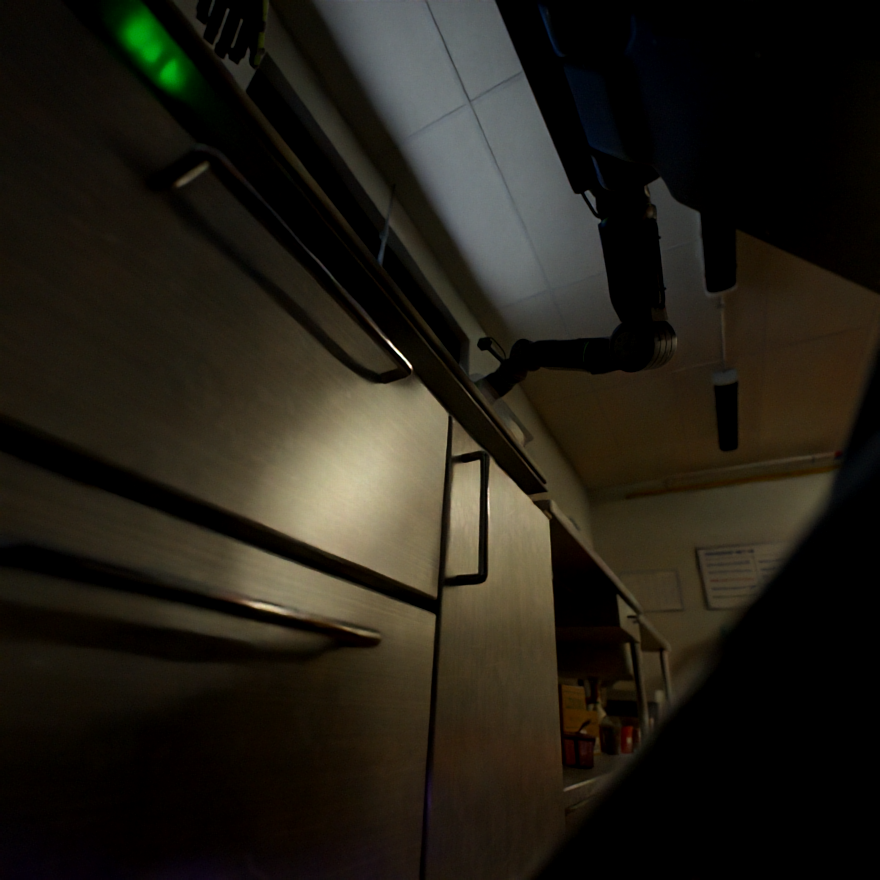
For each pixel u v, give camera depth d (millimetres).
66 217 305
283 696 381
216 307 396
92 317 307
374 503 539
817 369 3563
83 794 256
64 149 312
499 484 905
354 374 553
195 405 361
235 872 320
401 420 628
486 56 1983
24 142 291
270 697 370
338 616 454
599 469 5226
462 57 1992
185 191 391
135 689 288
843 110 300
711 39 348
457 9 1856
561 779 896
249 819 336
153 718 294
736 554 4644
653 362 803
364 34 1944
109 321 316
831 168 336
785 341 3327
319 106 2053
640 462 5026
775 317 3139
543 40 542
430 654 582
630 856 106
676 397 3974
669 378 3765
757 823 118
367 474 538
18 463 259
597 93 507
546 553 1089
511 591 855
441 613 624
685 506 5089
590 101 530
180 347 359
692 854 105
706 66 369
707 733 107
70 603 267
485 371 3293
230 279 415
